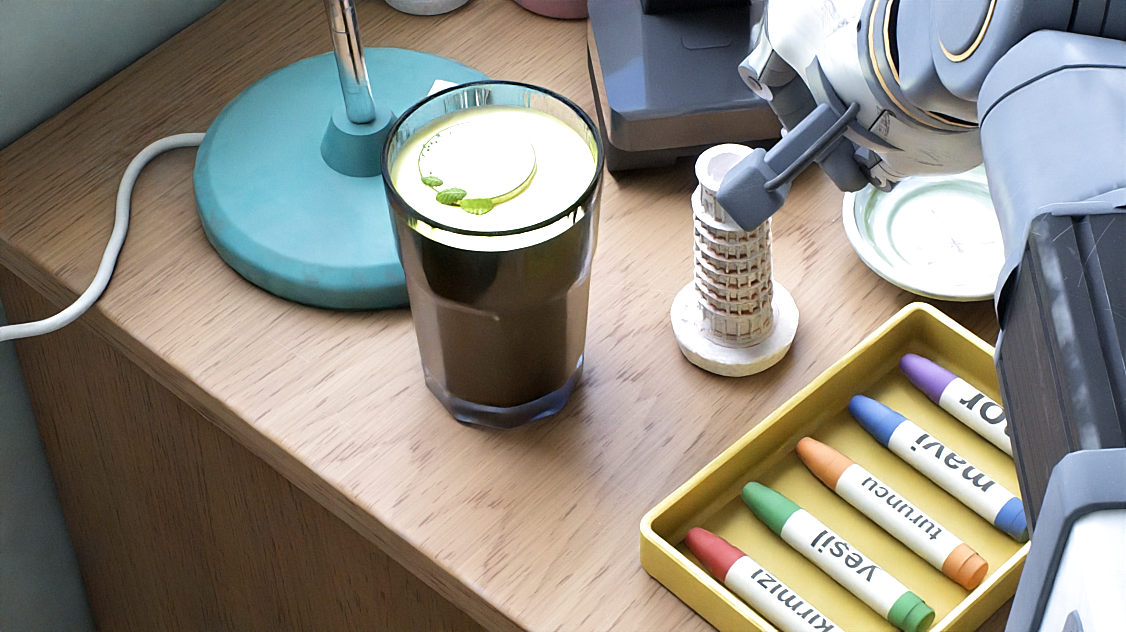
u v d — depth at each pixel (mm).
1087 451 520
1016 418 602
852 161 870
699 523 916
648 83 1028
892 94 736
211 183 1021
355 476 939
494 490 934
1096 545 508
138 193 1049
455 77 1064
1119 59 610
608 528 920
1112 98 598
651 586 902
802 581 897
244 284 1010
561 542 916
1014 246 603
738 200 763
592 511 926
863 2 753
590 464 942
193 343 988
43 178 1056
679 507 903
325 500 953
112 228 1034
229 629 1161
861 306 998
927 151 778
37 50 1062
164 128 1077
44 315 1082
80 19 1074
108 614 1287
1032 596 551
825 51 768
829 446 928
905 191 1029
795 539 899
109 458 1135
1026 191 602
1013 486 927
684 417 958
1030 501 593
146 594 1220
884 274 980
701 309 966
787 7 781
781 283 1007
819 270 1012
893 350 970
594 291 1005
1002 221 616
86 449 1151
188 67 1105
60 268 1018
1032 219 575
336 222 1002
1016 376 600
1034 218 574
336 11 965
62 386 1122
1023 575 560
